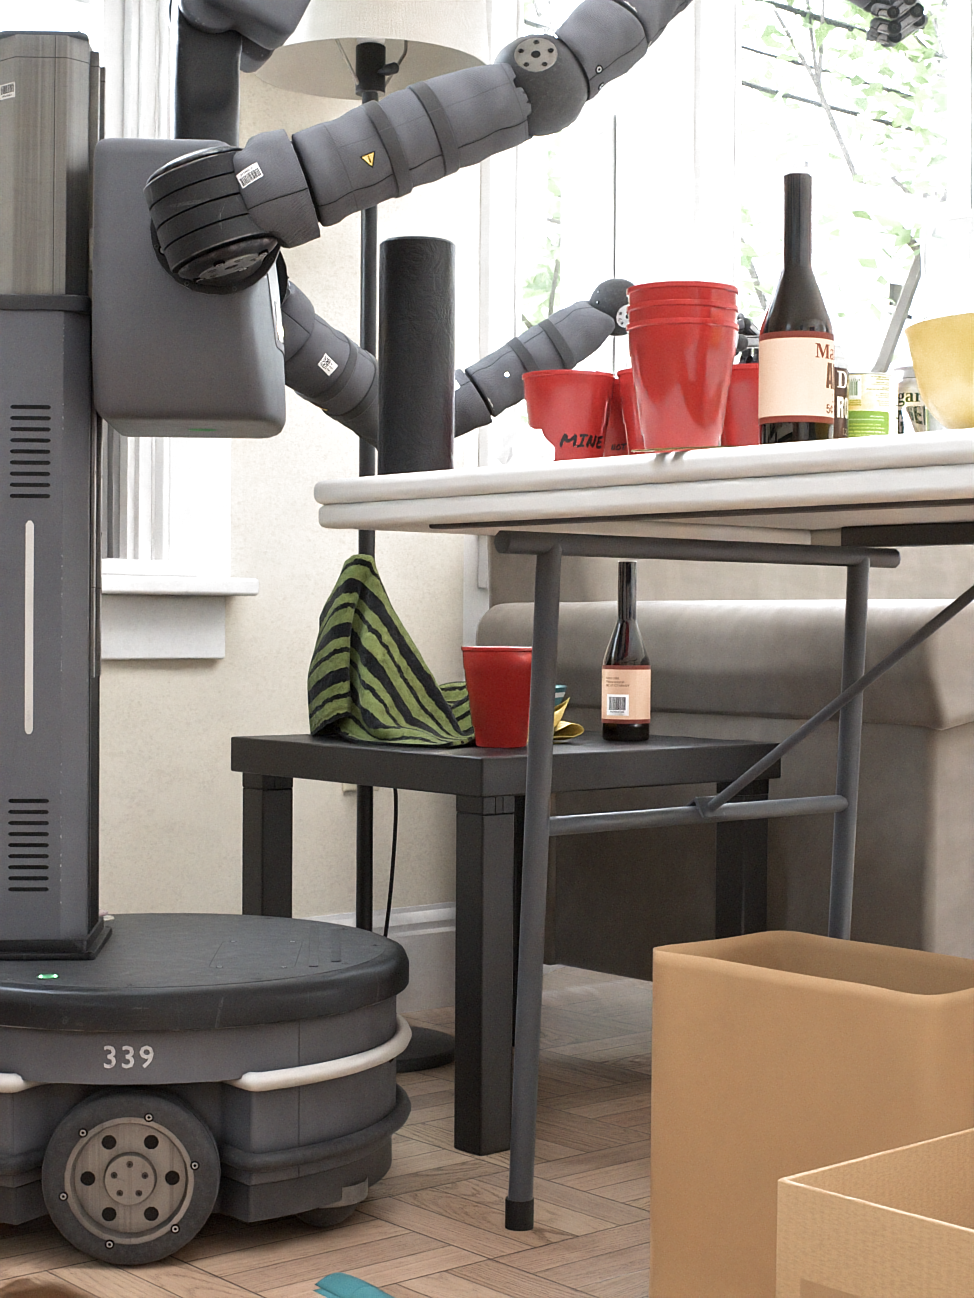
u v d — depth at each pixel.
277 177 1.863
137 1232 1.905
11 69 2.055
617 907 2.921
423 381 2.041
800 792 2.665
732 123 4.185
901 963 1.727
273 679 3.032
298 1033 1.953
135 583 2.803
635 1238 2.011
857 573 2.308
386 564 3.166
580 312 2.599
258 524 3.011
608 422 2.175
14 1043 1.904
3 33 2.052
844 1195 1.189
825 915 2.634
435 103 1.892
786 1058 1.604
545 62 1.902
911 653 2.492
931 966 1.702
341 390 2.461
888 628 2.523
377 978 2.028
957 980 1.680
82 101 2.071
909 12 2.026
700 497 1.666
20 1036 1.901
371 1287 1.830
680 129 4.114
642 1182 2.216
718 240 4.162
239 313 1.996
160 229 1.888
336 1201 1.999
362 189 1.896
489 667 2.454
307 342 2.402
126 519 2.883
